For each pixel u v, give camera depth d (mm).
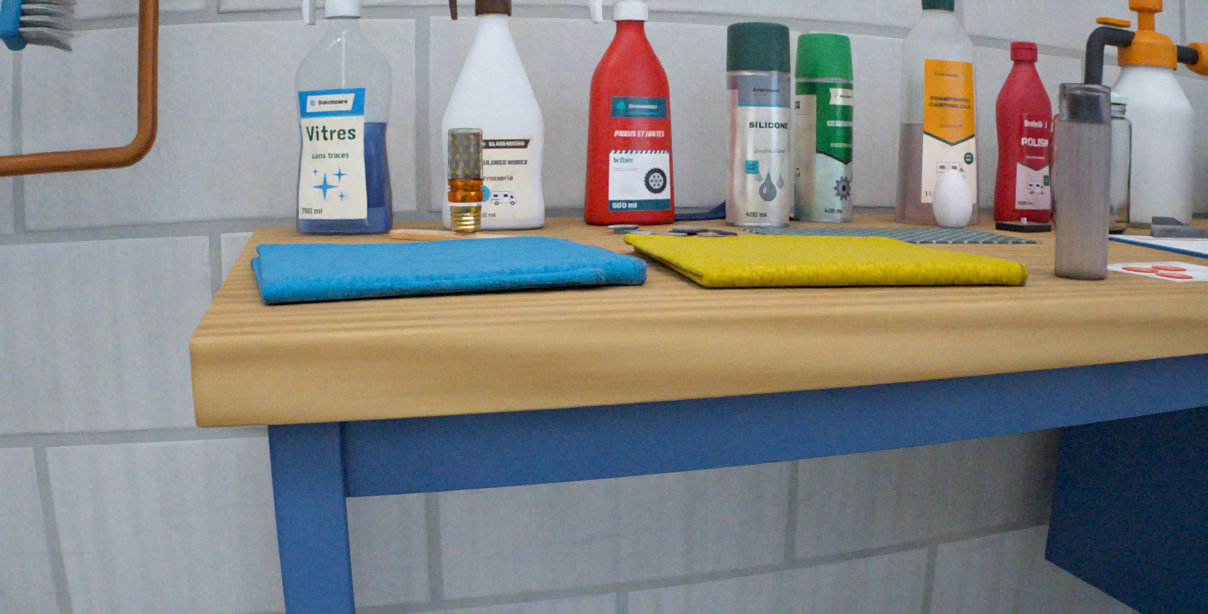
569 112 1142
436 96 1101
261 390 448
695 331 498
